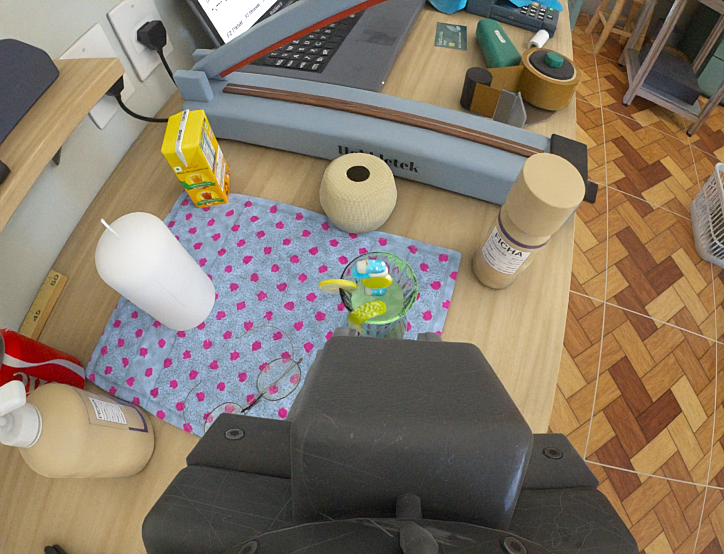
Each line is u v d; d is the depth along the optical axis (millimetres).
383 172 379
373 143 407
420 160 404
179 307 338
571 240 409
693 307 1254
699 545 886
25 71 243
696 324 1225
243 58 382
